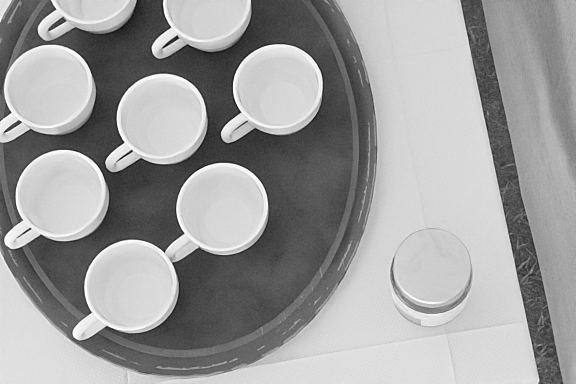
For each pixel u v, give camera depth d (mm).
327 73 1384
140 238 1353
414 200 1348
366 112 1357
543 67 1714
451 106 1371
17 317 1347
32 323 1344
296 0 1408
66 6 1397
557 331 1993
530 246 2099
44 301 1332
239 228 1339
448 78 1379
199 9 1403
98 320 1311
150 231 1354
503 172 2133
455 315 1283
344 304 1325
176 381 1318
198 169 1367
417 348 1309
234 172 1314
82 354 1332
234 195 1346
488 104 2165
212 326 1324
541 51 1709
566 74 1551
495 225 1335
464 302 1260
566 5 1492
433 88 1377
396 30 1397
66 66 1380
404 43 1392
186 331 1325
